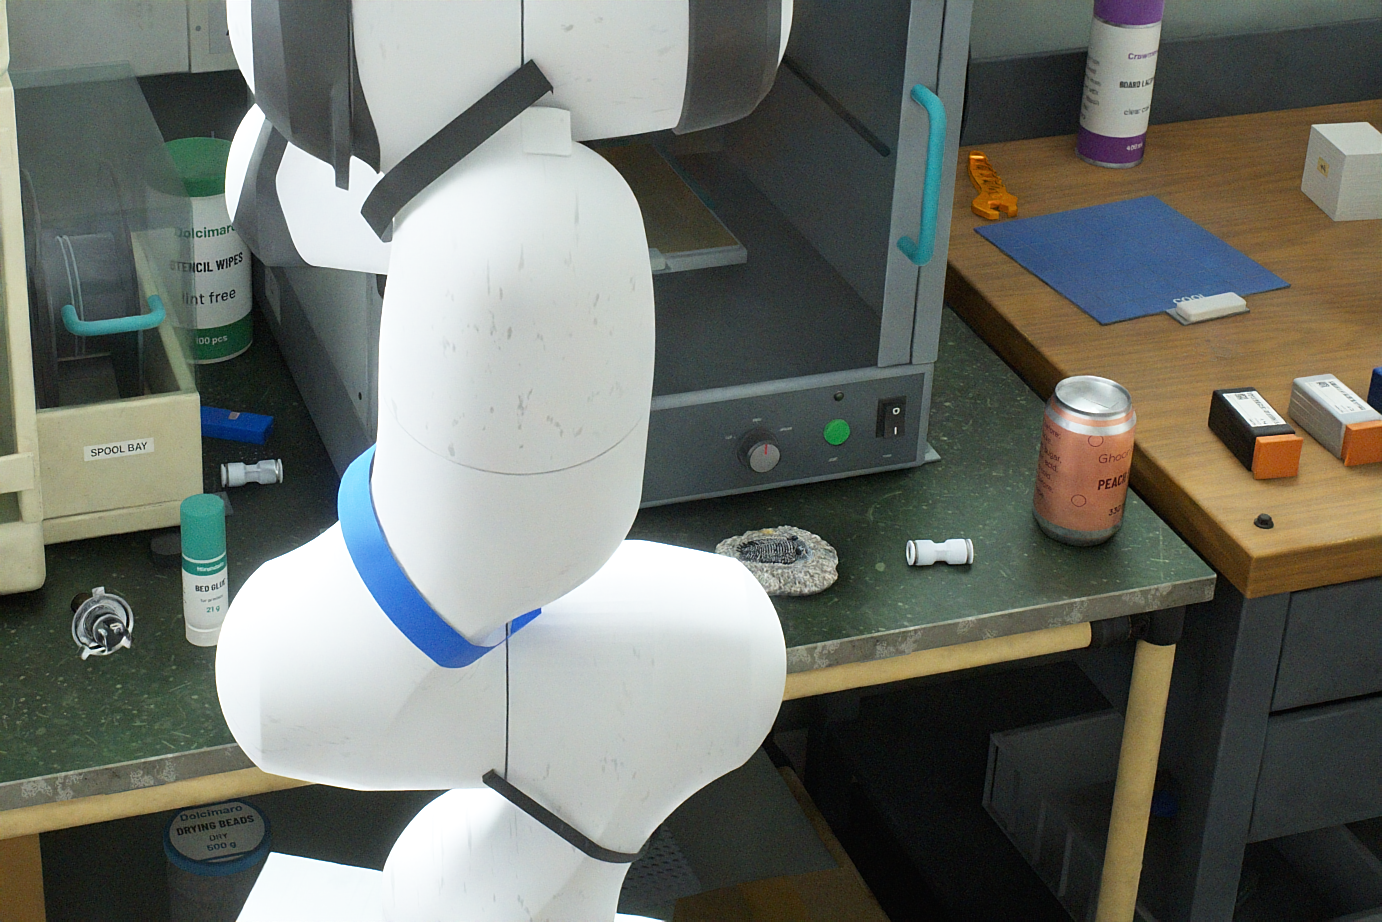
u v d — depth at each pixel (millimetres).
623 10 925
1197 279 2185
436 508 982
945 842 2473
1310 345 2083
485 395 931
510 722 1074
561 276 906
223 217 2010
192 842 2269
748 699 1085
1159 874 2422
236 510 1856
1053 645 1788
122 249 1814
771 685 1097
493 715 1072
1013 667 2821
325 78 925
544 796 1100
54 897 2374
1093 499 1806
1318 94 2553
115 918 2349
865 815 2753
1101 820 2495
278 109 942
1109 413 1784
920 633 1738
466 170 927
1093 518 1813
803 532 1813
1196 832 1928
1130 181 2381
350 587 1052
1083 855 2346
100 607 1684
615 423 958
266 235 1321
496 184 918
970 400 2028
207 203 1999
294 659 1069
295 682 1069
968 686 2711
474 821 1159
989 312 2150
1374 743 1930
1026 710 2673
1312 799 1935
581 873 1111
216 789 1620
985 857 2454
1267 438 1879
